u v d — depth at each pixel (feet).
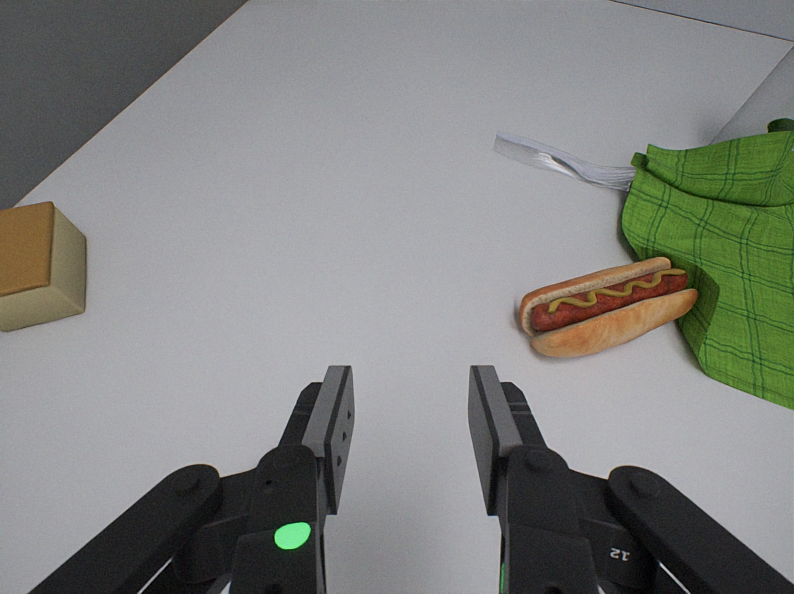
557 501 0.253
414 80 1.771
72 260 1.154
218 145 1.508
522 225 1.397
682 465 1.033
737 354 1.192
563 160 1.531
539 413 1.078
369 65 1.807
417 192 1.446
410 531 0.928
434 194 1.446
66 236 1.159
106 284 1.198
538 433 0.334
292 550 0.208
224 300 1.193
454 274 1.282
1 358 1.074
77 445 0.980
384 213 1.390
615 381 1.134
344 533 0.919
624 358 1.170
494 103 1.721
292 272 1.253
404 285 1.252
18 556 0.868
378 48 1.876
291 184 1.432
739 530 0.967
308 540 0.213
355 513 0.940
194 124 1.557
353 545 0.909
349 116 1.629
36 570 0.857
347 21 1.975
